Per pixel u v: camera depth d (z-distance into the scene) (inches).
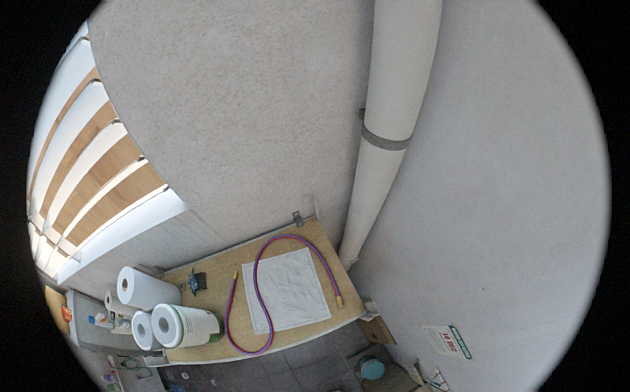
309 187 21.41
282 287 19.36
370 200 18.88
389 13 5.42
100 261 10.59
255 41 7.57
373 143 13.16
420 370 26.65
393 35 6.39
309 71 10.78
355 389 42.57
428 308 20.88
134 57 3.78
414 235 20.67
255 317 16.96
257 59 8.61
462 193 11.97
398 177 20.14
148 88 5.95
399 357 40.38
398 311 32.25
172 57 5.60
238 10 5.40
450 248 14.89
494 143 7.64
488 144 8.16
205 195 14.93
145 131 7.73
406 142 12.45
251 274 20.30
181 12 3.64
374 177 15.93
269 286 19.41
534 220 5.46
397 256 26.56
